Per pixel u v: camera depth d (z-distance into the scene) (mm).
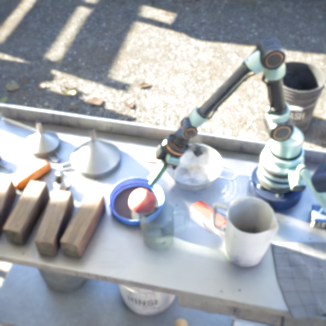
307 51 3750
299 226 1554
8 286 2062
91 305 2002
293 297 1382
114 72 3566
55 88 3437
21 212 1505
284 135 1421
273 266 1453
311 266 1451
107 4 4250
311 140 3070
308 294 1389
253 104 3314
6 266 2444
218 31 3948
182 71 3574
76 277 1973
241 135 3104
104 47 3790
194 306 1505
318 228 1548
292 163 1487
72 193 1649
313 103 2936
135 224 1552
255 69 1253
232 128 3148
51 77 3525
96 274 1437
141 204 1513
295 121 3007
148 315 1971
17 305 2002
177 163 1436
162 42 3838
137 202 1515
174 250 1492
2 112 1900
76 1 4287
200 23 4033
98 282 2074
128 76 3533
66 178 1696
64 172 1639
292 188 1461
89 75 3541
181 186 1631
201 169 1725
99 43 3829
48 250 1458
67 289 2019
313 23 4031
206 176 1700
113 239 1520
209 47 3789
